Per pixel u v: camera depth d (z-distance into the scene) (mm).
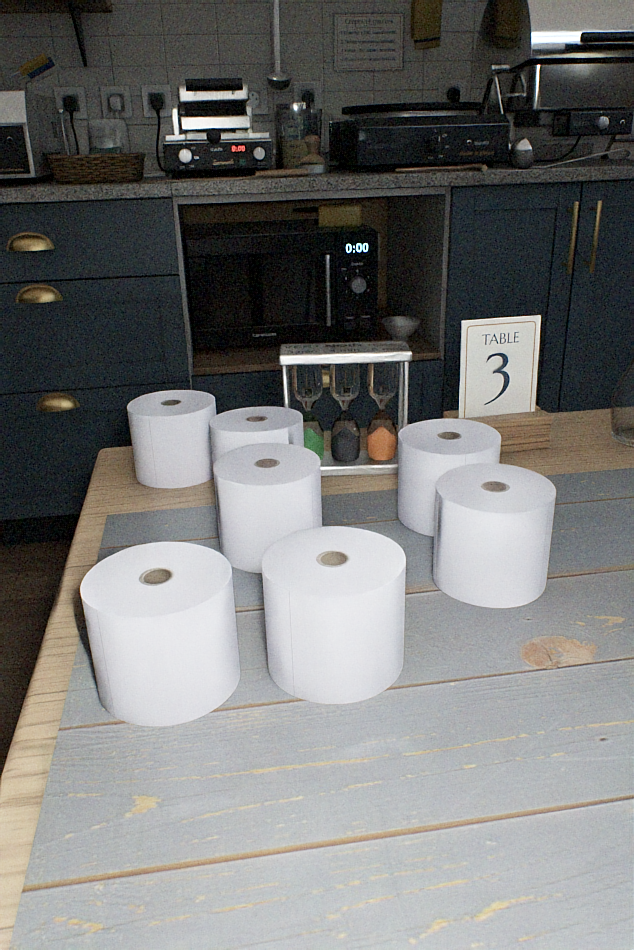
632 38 1775
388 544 360
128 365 1844
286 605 331
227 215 2315
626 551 462
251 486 427
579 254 1902
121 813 291
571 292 1940
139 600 322
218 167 1822
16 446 1891
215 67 2171
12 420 1863
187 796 298
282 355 544
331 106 2257
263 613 412
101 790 302
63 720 339
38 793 304
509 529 390
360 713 338
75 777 308
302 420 530
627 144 2436
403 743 320
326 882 262
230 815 289
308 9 2149
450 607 412
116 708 336
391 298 2426
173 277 1778
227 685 347
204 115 1849
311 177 1705
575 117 1876
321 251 1947
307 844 276
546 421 612
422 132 1818
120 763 315
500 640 384
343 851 273
